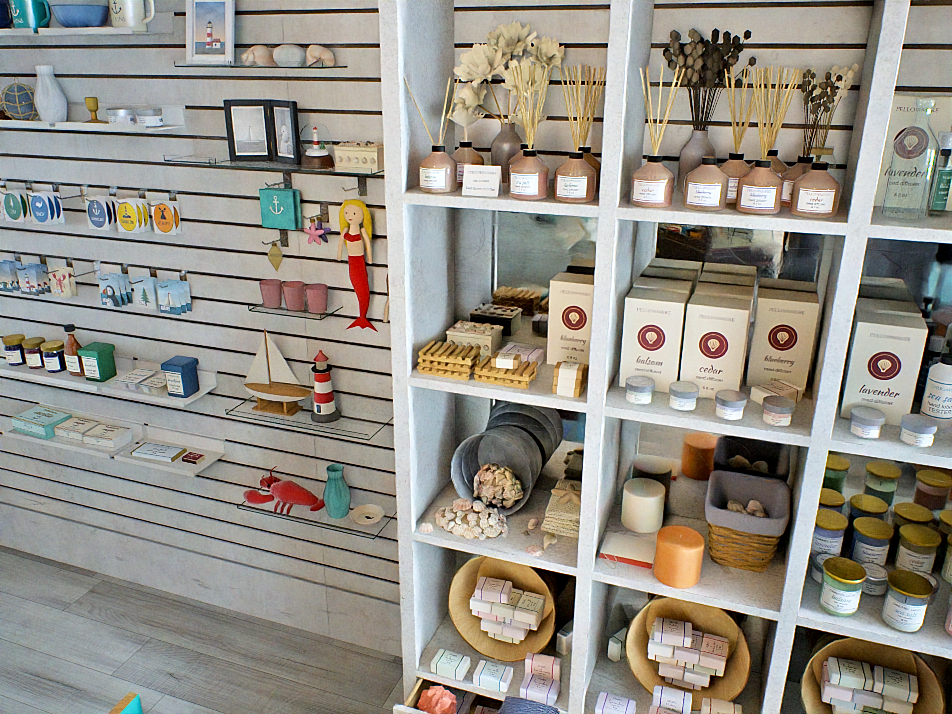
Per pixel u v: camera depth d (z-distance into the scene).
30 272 2.398
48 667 2.437
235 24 1.958
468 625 2.133
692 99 1.649
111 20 1.960
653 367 1.661
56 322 2.530
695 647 1.931
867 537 1.760
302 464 2.366
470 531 1.860
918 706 1.815
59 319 2.520
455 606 2.121
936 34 1.464
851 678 1.799
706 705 1.856
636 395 1.596
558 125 1.764
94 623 2.629
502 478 1.947
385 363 2.140
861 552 1.742
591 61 1.694
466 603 2.161
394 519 2.318
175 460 2.418
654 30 1.630
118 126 2.003
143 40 2.066
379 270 2.049
